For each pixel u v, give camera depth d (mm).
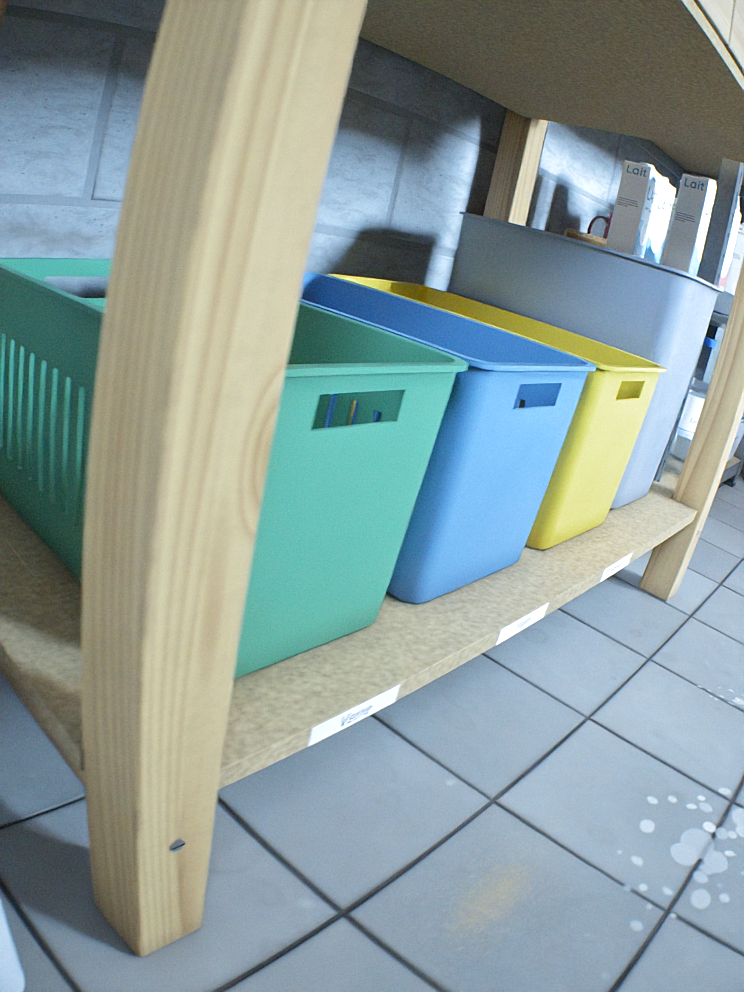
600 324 876
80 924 400
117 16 627
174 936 406
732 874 540
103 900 401
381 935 452
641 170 1165
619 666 873
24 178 651
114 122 695
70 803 504
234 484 290
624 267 836
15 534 556
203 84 215
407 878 510
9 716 570
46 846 455
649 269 814
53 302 468
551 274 909
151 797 330
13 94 594
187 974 387
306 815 556
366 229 1053
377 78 932
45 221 692
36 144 642
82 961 372
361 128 955
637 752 709
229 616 320
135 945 383
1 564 510
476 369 508
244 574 316
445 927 467
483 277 981
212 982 386
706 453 1003
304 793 580
